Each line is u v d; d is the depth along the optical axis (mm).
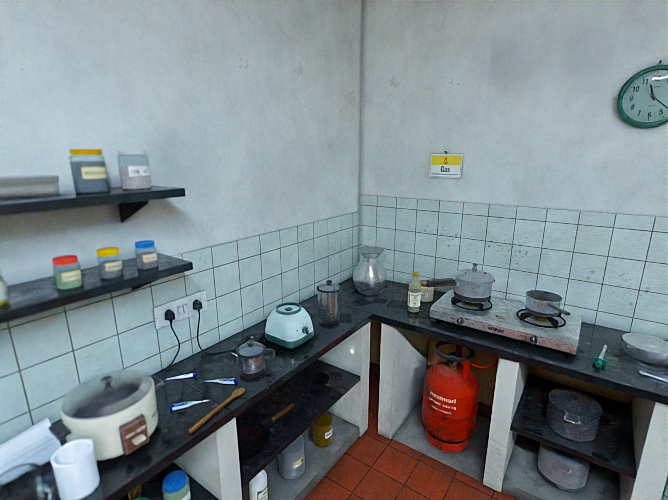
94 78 1234
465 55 2096
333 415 2406
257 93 1799
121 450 1108
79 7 1173
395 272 2649
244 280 1900
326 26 2133
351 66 2385
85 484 999
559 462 1834
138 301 1462
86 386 1167
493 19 1980
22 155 1113
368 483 1993
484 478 1973
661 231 1757
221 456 1371
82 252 1282
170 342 1605
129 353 1464
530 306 1823
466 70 2109
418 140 2357
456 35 2102
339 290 1961
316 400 1995
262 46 1782
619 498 1827
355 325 1994
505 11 1941
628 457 1643
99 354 1372
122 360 1445
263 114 1849
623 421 1862
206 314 1738
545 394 2071
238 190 1792
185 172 1552
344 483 1993
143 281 1227
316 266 2385
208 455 1404
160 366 1583
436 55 2187
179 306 1601
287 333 1725
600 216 1882
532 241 2088
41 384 1234
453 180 2282
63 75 1165
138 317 1472
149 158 1422
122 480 1054
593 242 1923
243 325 1941
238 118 1730
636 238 1817
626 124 1755
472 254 2301
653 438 1491
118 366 1436
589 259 1948
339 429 2284
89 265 1307
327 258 2472
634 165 1770
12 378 1168
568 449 1701
